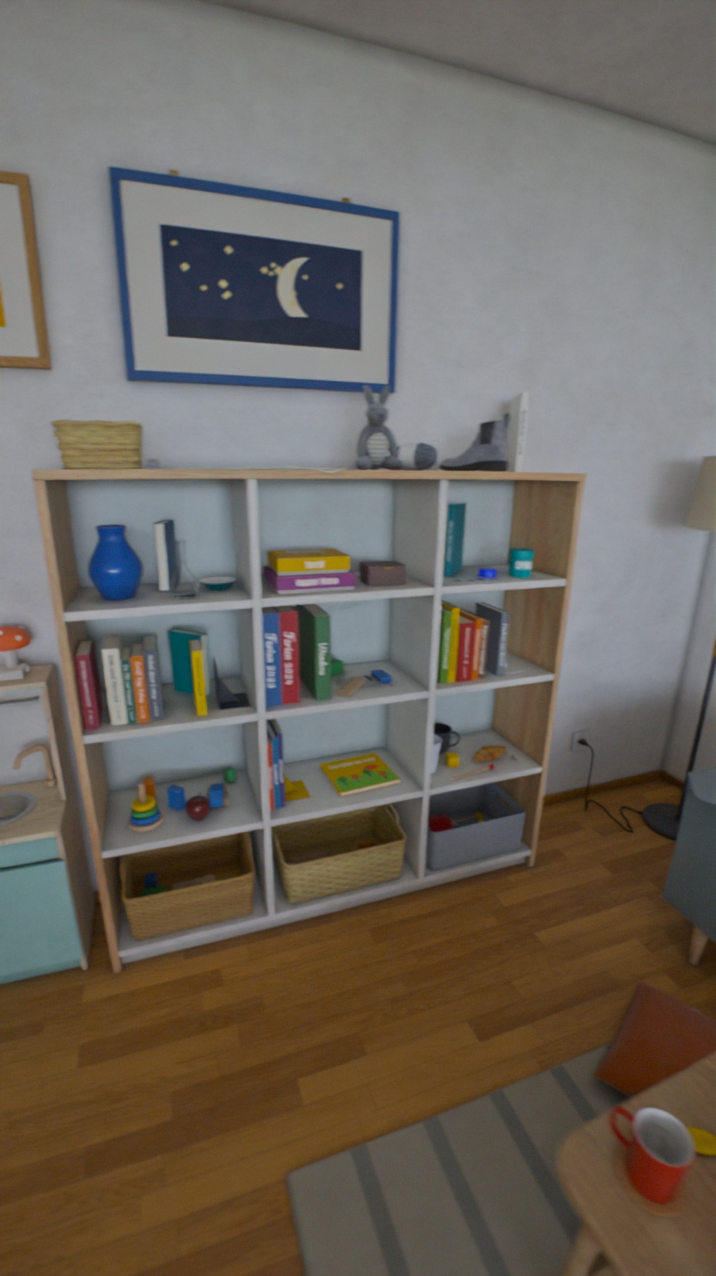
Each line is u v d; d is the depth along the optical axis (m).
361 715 2.020
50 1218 1.052
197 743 1.841
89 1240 1.021
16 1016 1.473
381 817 2.065
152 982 1.588
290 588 1.498
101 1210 1.068
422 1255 1.003
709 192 1.885
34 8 1.194
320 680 1.603
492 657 1.836
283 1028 1.458
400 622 1.854
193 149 1.376
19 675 1.495
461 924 1.809
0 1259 0.987
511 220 1.691
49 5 1.201
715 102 1.620
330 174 1.494
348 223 1.527
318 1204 1.081
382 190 1.548
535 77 1.547
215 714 1.521
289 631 1.532
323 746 2.005
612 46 1.416
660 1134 0.809
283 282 1.518
